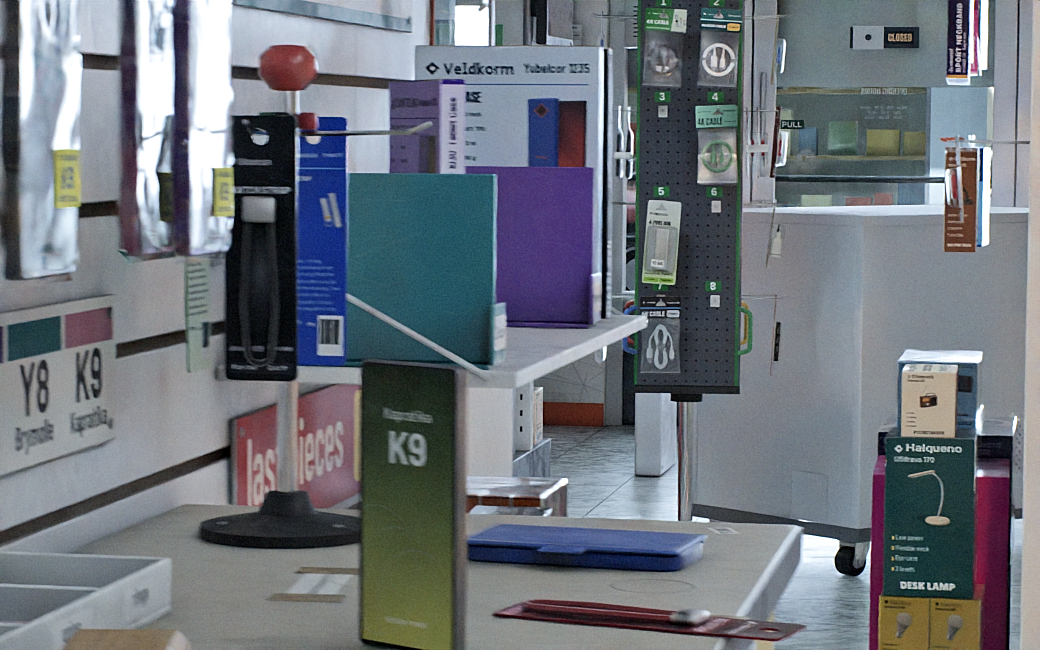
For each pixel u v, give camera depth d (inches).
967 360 190.59
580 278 101.07
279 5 88.96
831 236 275.83
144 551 71.12
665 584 66.48
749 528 75.98
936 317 280.28
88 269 72.61
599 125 102.93
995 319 286.25
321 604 63.36
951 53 171.67
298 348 76.20
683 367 263.60
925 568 181.41
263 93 88.34
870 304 273.79
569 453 382.05
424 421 56.85
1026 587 170.34
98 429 72.82
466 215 83.26
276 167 70.72
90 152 72.58
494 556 69.59
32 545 69.01
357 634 59.62
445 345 83.66
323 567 68.57
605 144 105.26
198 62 63.94
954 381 180.39
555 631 60.14
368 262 83.97
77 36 71.44
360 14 99.34
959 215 181.35
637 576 67.65
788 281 280.70
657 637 59.50
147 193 64.56
